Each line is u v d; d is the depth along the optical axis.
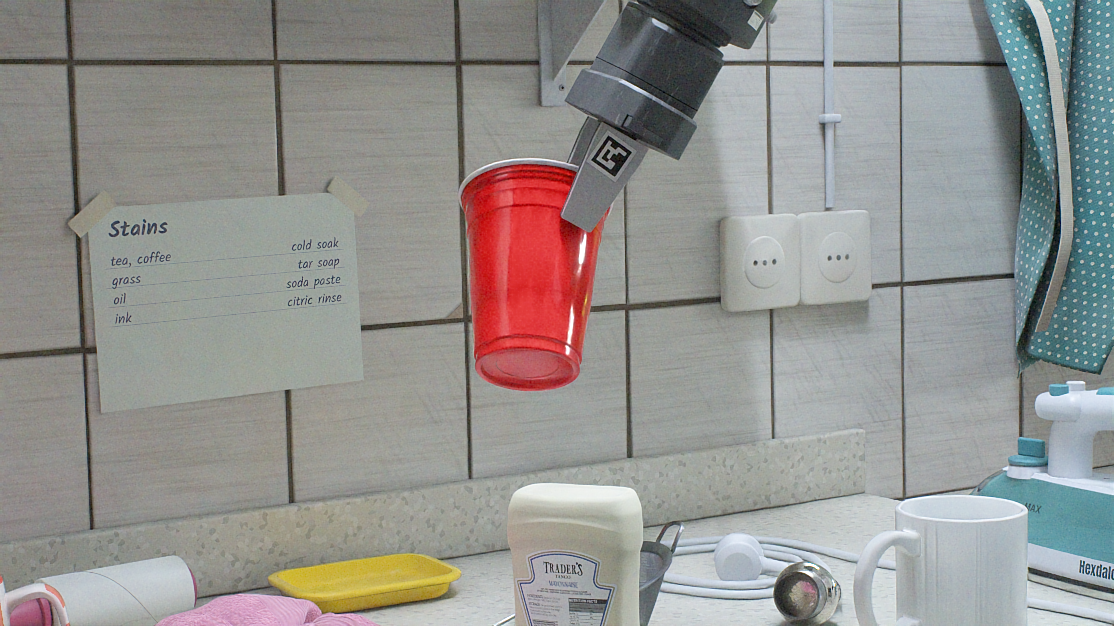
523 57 1.499
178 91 1.346
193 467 1.372
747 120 1.626
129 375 1.339
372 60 1.428
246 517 1.377
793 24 1.645
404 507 1.447
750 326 1.642
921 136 1.736
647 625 1.222
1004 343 1.811
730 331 1.631
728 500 1.618
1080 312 1.747
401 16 1.438
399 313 1.455
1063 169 1.707
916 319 1.747
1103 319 1.741
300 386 1.412
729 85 1.613
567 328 1.061
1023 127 1.807
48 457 1.313
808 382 1.682
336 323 1.424
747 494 1.629
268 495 1.405
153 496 1.357
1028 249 1.764
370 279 1.439
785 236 1.642
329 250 1.417
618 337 1.567
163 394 1.354
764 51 1.630
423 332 1.467
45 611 1.214
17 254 1.292
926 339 1.756
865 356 1.717
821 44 1.664
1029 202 1.772
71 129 1.308
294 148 1.398
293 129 1.396
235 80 1.369
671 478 1.583
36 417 1.306
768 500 1.642
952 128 1.756
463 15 1.467
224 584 1.371
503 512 1.496
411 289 1.459
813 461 1.667
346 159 1.422
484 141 1.486
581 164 1.073
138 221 1.335
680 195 1.592
